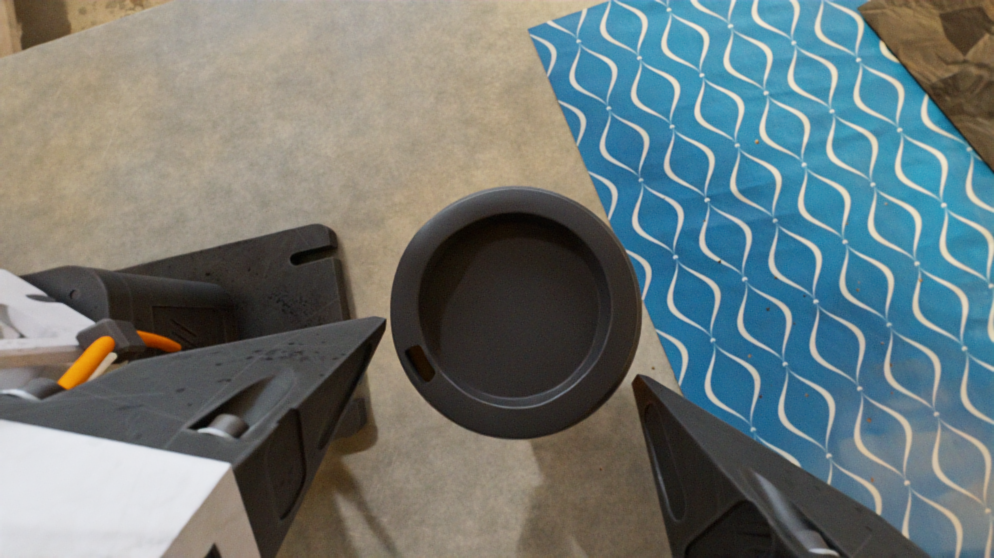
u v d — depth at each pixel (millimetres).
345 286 213
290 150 227
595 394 91
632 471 193
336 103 231
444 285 101
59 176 229
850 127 218
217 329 186
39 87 239
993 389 193
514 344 98
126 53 241
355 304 211
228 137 230
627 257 104
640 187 216
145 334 135
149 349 149
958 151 214
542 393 96
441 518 192
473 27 237
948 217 208
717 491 71
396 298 91
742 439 86
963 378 195
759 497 65
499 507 192
